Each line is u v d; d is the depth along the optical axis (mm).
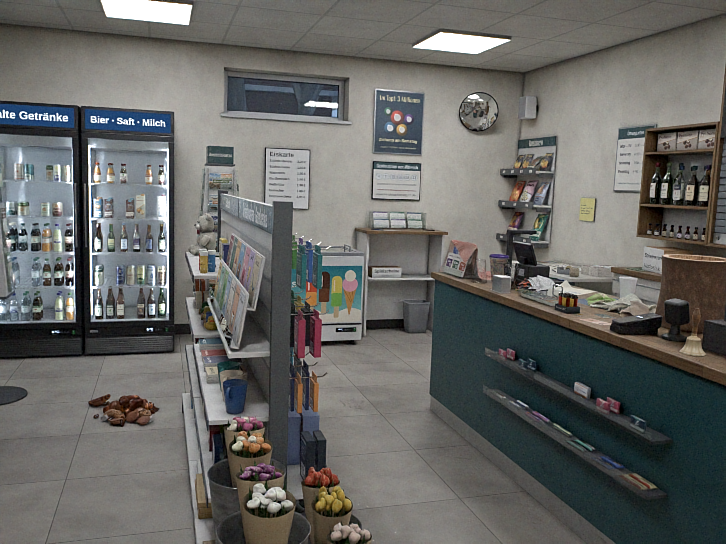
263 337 2345
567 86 6265
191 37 5865
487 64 6630
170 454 3559
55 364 5175
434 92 6753
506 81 6963
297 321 2231
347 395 4667
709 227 4306
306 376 2386
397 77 6622
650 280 4643
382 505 3073
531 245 3739
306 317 2362
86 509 2939
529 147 6863
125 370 5081
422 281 6956
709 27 4641
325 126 6480
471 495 3206
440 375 4254
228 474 2048
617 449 2602
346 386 4875
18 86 5680
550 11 4612
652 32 5100
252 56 6199
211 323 3187
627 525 2548
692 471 2235
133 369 5115
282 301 2102
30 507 2939
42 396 4417
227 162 4255
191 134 6134
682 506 2278
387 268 6581
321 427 4033
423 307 6719
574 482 2874
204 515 2633
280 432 2156
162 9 4818
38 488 3120
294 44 6005
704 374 2153
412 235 6857
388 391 4791
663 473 2364
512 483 3354
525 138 6990
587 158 5973
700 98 4720
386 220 6662
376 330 6810
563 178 6331
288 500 1559
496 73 6919
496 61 6460
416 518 2964
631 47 5411
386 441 3848
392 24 5139
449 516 2992
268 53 6236
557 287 3800
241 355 2122
